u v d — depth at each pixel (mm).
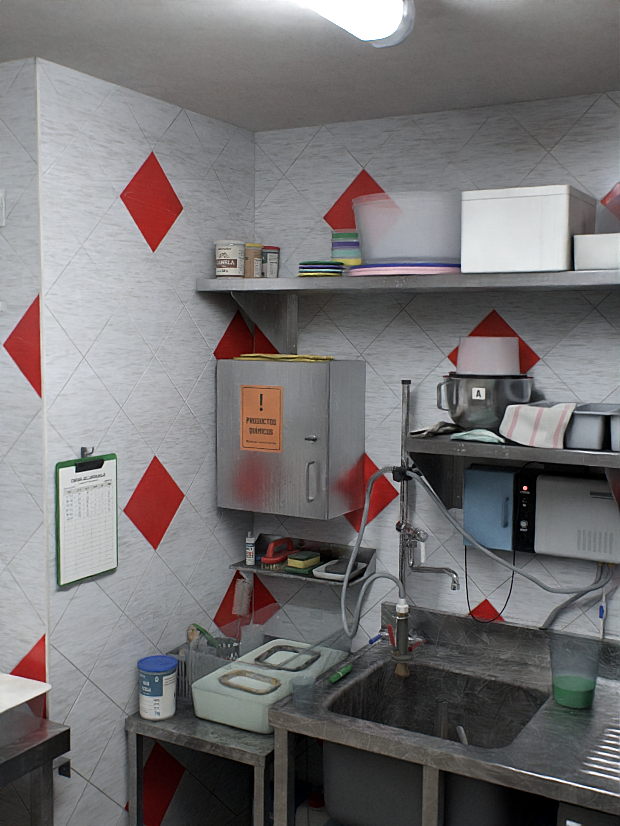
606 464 2273
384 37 1801
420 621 2896
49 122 2311
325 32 2051
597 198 2574
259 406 2856
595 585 2587
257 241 3116
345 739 2284
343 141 2934
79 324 2435
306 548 3110
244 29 2037
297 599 3149
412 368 2879
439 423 2627
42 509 2375
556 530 2599
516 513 2655
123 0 1868
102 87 2464
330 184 2967
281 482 2839
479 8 1894
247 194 3073
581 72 2356
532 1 1853
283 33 2061
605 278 2240
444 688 2713
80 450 2464
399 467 2767
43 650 2411
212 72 2379
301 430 2790
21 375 2374
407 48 2162
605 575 2643
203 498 2952
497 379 2494
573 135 2592
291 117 2873
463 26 2005
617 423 2276
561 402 2627
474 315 2770
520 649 2746
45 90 2295
